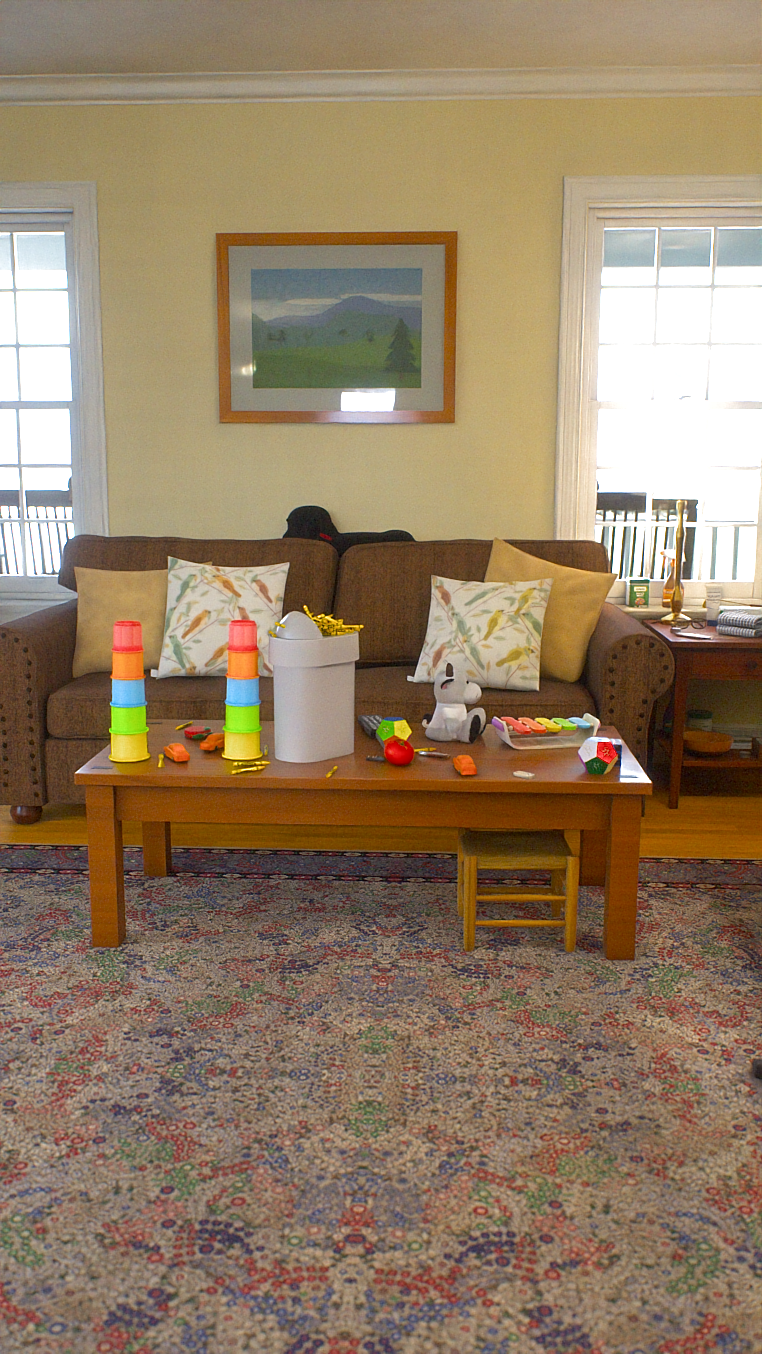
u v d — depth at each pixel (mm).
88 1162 1997
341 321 4452
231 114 4361
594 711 3727
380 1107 2173
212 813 2843
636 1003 2600
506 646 3849
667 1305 1660
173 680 4038
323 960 2823
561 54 4078
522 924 2862
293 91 4302
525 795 2792
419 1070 2307
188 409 4558
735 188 4300
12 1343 1583
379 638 4202
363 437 4540
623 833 2771
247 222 4425
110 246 4467
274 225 4422
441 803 2807
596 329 4535
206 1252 1769
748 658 4009
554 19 3762
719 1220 1848
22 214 4539
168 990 2659
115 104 4377
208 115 4366
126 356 4535
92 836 2844
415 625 4190
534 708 3715
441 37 3921
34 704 3796
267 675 4019
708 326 4516
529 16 3737
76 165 4423
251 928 3020
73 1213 1860
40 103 4385
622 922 2809
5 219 4546
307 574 4253
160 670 4026
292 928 3021
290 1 3623
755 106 4259
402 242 4381
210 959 2828
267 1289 1690
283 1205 1883
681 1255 1766
